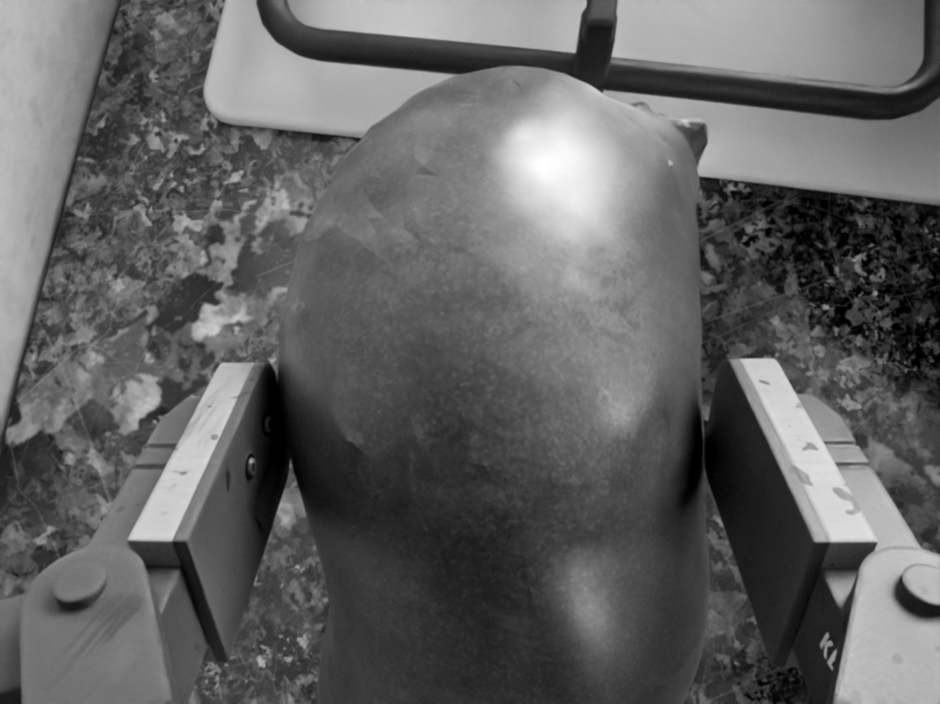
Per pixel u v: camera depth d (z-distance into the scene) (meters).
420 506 0.092
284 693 0.209
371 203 0.102
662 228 0.108
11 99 0.216
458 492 0.091
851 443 0.095
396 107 0.236
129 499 0.091
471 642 0.095
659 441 0.100
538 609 0.094
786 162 0.224
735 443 0.102
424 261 0.094
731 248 0.226
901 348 0.217
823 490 0.083
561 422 0.091
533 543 0.091
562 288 0.094
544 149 0.102
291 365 0.103
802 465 0.086
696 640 0.111
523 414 0.090
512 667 0.096
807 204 0.228
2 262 0.222
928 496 0.209
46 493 0.225
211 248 0.237
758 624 0.093
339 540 0.101
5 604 0.078
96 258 0.239
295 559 0.216
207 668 0.212
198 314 0.233
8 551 0.222
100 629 0.069
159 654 0.067
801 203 0.228
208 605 0.085
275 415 0.113
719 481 0.110
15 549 0.222
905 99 0.209
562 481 0.091
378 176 0.102
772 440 0.090
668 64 0.216
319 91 0.239
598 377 0.094
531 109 0.106
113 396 0.229
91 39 0.249
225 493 0.091
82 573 0.073
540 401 0.091
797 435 0.091
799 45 0.232
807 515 0.080
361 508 0.096
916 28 0.231
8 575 0.220
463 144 0.100
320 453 0.099
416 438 0.091
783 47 0.232
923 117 0.225
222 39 0.245
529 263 0.094
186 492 0.086
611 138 0.108
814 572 0.079
